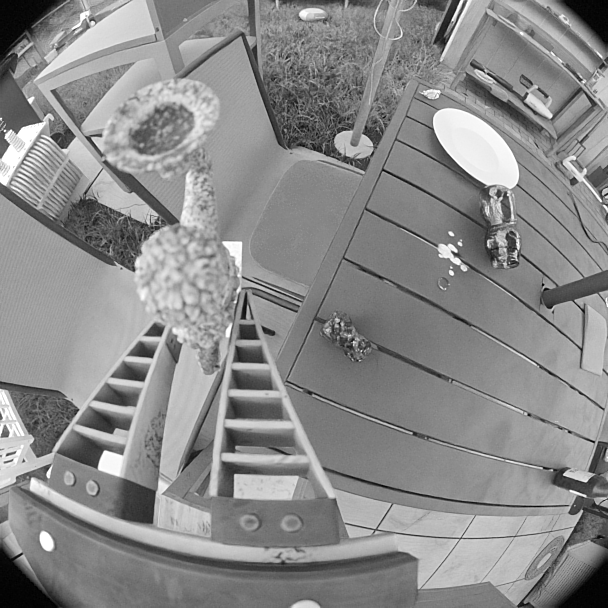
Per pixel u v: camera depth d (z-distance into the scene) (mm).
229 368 79
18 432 529
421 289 437
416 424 395
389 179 474
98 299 608
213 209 69
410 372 410
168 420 571
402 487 372
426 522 984
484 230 472
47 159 724
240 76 483
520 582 822
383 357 412
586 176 1599
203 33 1558
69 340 553
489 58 1321
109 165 319
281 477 784
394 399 401
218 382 592
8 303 342
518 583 821
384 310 426
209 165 70
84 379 579
